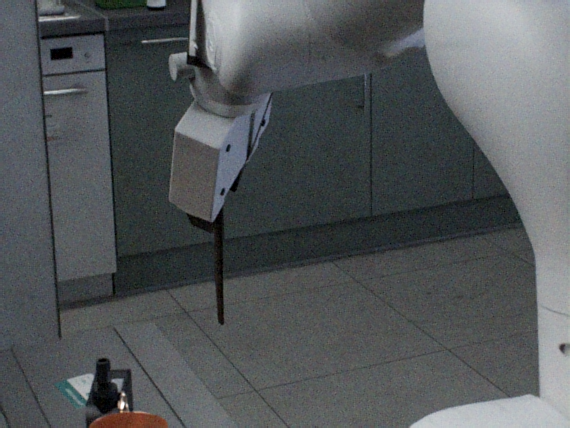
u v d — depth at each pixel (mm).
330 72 886
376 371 3756
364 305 4256
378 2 676
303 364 3816
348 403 3558
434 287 4402
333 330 4059
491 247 4786
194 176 999
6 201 2428
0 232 2438
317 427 3424
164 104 4225
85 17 4054
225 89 969
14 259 2463
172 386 1595
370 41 730
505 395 3585
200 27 946
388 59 889
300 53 861
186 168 998
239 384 3692
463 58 520
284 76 867
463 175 4782
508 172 519
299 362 3830
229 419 1505
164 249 4422
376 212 4664
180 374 1628
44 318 2517
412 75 4588
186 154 988
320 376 3733
